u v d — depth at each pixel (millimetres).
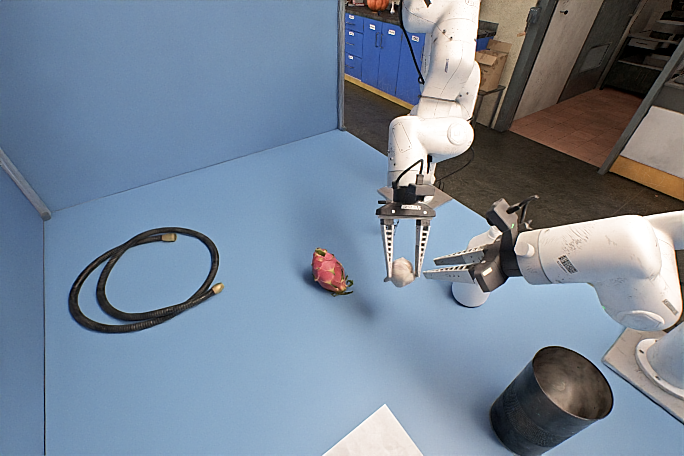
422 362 661
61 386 615
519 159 3040
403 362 661
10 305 625
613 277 357
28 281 731
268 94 1207
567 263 381
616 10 3698
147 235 896
